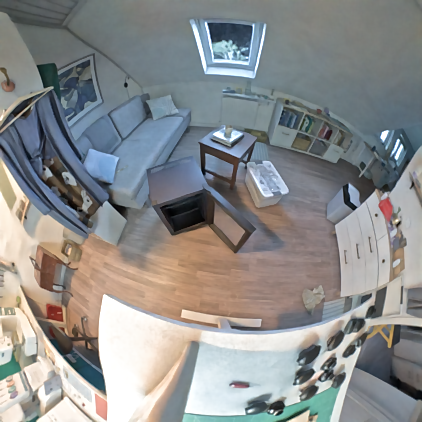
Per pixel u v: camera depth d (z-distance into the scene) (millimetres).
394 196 486
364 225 771
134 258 1193
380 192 602
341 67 407
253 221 1422
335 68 516
